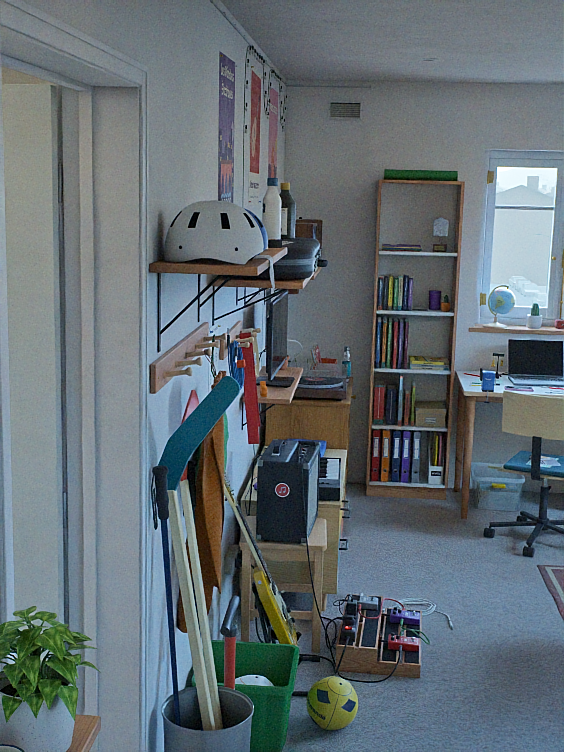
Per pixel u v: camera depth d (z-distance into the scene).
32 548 2.553
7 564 1.588
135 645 2.626
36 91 2.350
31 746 1.417
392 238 6.177
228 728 2.720
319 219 5.878
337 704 3.463
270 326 4.465
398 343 6.180
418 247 5.958
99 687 2.655
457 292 5.935
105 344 2.492
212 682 2.916
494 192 6.276
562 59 4.851
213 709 2.908
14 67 1.912
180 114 2.887
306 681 3.885
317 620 4.098
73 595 2.616
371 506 6.029
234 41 3.885
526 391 5.694
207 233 2.564
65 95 2.394
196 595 2.949
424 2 3.449
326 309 6.320
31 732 1.410
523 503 6.163
